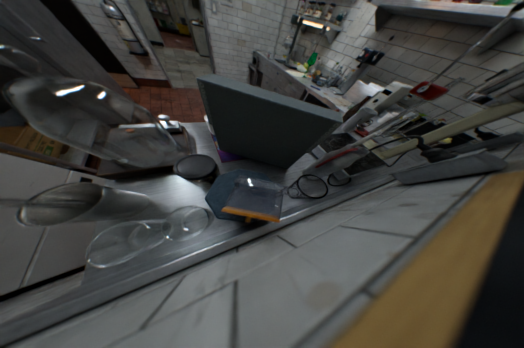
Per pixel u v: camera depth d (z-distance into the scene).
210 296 0.094
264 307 0.068
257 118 0.246
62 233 0.653
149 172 0.315
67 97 0.973
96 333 0.093
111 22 1.337
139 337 0.075
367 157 0.493
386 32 0.968
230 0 1.503
